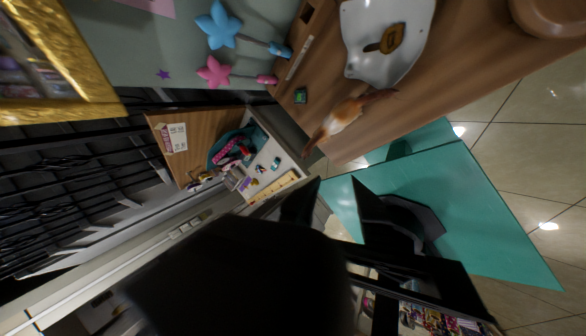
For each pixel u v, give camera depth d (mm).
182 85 280
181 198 1145
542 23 153
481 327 958
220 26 201
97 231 767
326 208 1507
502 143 717
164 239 1329
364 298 1146
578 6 138
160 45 208
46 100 135
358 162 1248
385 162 358
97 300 1510
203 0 194
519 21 163
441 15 209
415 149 941
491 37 194
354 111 244
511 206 805
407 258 79
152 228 1335
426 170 312
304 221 140
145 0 166
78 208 646
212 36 210
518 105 638
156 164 570
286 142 538
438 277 70
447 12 205
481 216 293
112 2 154
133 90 693
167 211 1171
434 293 71
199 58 255
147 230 1311
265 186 718
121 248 1180
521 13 158
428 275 76
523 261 286
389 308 262
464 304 61
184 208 1449
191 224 1474
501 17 183
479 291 1147
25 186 721
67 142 318
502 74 202
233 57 292
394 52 252
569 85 550
